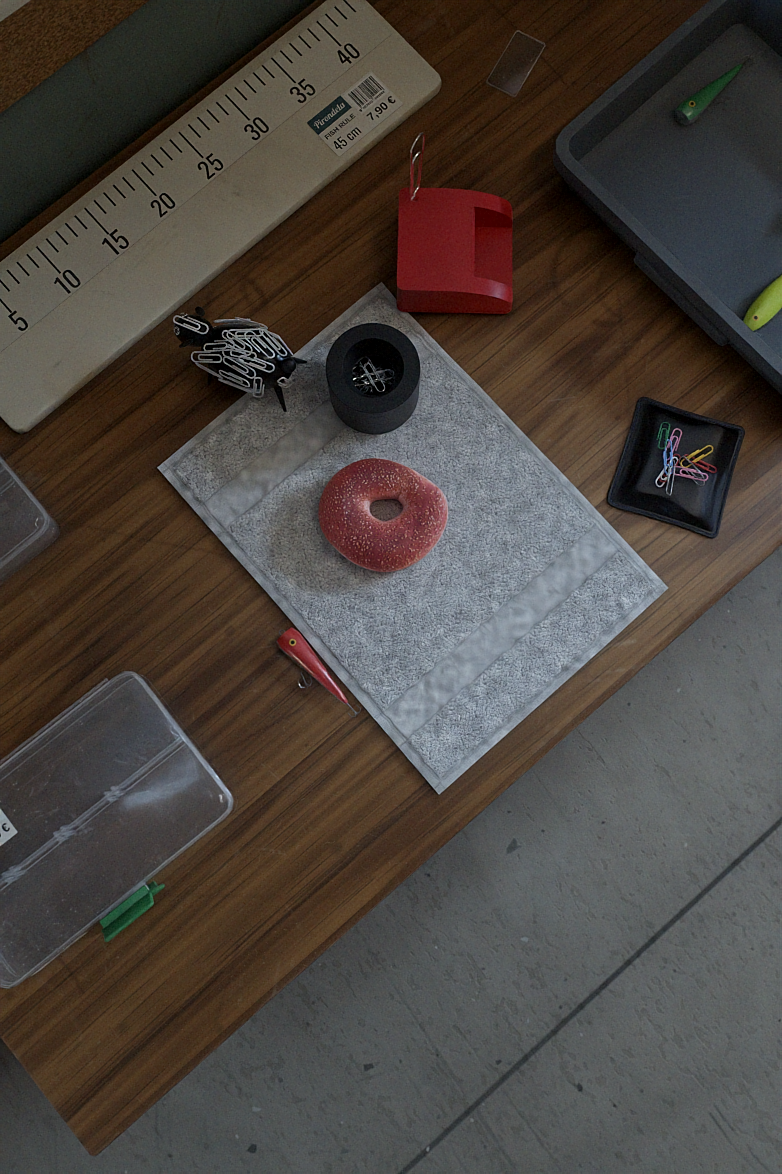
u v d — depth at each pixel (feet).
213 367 2.637
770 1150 5.065
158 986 2.526
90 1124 2.478
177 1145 5.077
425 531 2.608
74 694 2.636
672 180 2.834
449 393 2.742
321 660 2.648
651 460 2.693
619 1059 5.131
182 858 2.573
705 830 5.300
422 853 2.573
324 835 2.580
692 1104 5.098
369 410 2.551
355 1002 5.176
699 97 2.828
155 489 2.718
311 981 5.192
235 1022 2.513
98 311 2.753
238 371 2.589
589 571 2.667
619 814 5.314
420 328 2.770
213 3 2.689
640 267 2.735
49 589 2.678
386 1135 5.081
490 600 2.656
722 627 5.461
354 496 2.613
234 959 2.535
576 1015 5.164
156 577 2.682
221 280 2.808
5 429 2.745
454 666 2.630
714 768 5.348
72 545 2.696
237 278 2.808
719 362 2.767
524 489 2.701
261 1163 5.063
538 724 2.621
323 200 2.843
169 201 2.800
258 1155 5.068
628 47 2.910
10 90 2.415
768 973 5.192
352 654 2.636
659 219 2.817
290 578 2.667
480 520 2.689
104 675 2.644
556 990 5.182
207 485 2.705
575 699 2.630
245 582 2.679
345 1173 5.055
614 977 5.191
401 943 5.219
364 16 2.883
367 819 2.586
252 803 2.593
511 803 5.324
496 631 2.644
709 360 2.768
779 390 2.717
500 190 2.845
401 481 2.632
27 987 2.527
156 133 2.875
